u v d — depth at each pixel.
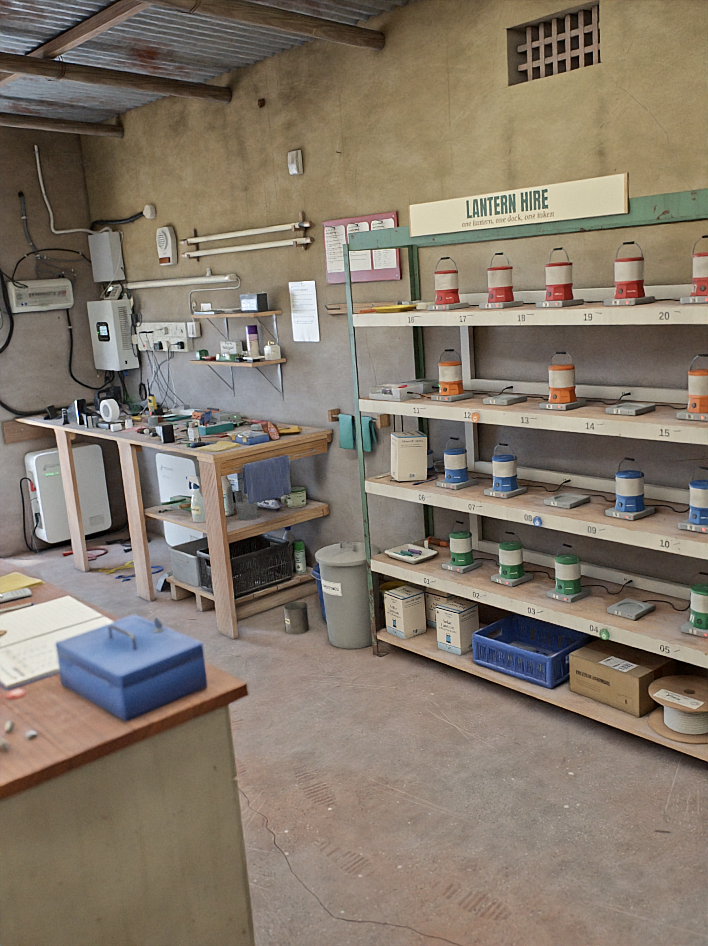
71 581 5.422
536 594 3.389
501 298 3.279
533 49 3.387
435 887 2.517
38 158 5.852
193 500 4.561
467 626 3.754
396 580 4.496
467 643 3.766
